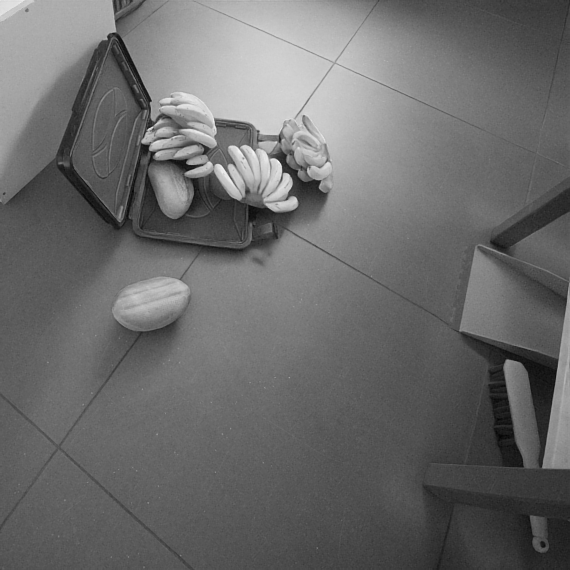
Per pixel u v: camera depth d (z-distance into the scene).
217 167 0.964
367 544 0.675
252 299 0.900
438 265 0.960
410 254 0.974
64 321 0.859
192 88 1.254
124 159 1.016
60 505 0.689
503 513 0.703
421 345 0.858
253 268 0.941
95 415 0.765
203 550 0.664
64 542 0.663
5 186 0.977
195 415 0.772
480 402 0.801
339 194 1.061
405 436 0.764
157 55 1.332
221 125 1.153
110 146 0.947
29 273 0.913
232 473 0.723
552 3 1.598
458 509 0.705
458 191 1.080
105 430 0.753
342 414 0.781
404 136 1.180
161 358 0.826
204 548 0.666
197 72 1.294
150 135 1.001
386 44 1.411
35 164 1.033
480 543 0.679
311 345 0.850
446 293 0.923
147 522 0.681
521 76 1.347
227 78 1.285
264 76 1.296
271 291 0.912
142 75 1.278
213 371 0.816
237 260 0.950
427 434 0.767
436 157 1.142
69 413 0.765
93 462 0.725
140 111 1.127
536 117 1.244
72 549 0.659
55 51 0.897
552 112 1.259
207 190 1.035
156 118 1.152
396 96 1.270
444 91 1.292
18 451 0.729
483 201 1.066
